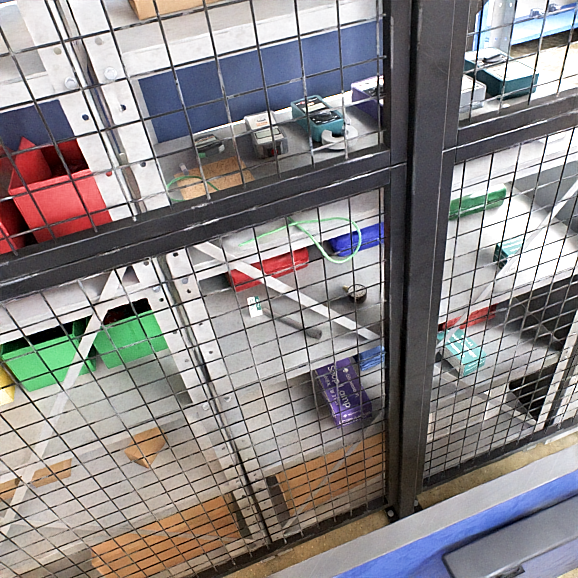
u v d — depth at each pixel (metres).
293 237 0.789
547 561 0.849
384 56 0.638
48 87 0.551
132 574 1.237
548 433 1.550
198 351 1.046
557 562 0.886
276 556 1.495
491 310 1.415
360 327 0.951
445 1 0.593
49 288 0.682
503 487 0.558
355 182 0.726
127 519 1.078
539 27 3.941
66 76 0.547
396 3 0.589
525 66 1.048
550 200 1.267
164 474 1.209
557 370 1.359
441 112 0.686
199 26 0.594
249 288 1.171
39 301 0.743
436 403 1.258
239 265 0.781
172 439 1.277
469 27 2.258
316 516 1.372
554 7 4.078
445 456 1.535
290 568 0.525
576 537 0.572
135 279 0.753
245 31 0.583
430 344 1.037
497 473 1.593
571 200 1.198
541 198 1.296
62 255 0.644
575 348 1.347
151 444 1.224
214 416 0.961
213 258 0.766
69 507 1.178
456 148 0.750
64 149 1.021
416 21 0.602
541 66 3.845
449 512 0.546
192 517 1.172
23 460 0.905
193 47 0.575
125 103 0.584
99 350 1.001
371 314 1.061
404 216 0.797
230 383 0.947
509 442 1.556
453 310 1.045
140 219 0.658
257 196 0.686
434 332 1.016
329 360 1.009
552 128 0.788
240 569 1.397
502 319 1.430
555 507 0.596
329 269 1.184
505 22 1.184
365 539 0.536
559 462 0.571
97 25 0.528
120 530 1.124
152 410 0.950
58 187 0.788
